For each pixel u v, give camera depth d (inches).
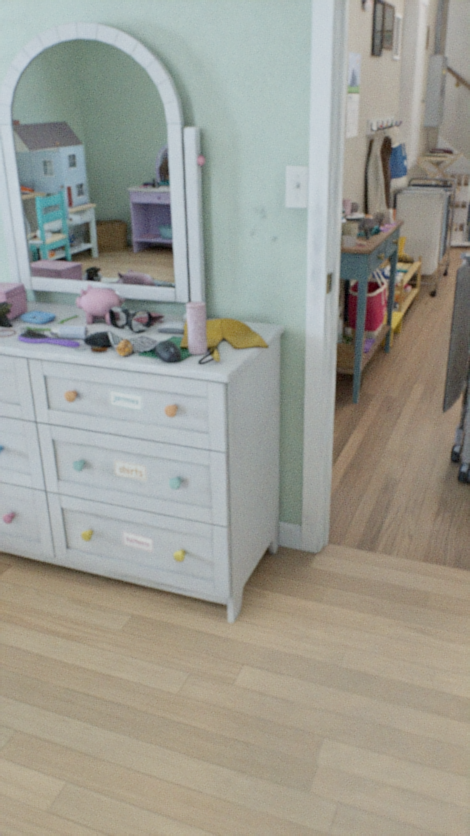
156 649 81.78
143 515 83.21
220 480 77.42
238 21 76.61
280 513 98.64
